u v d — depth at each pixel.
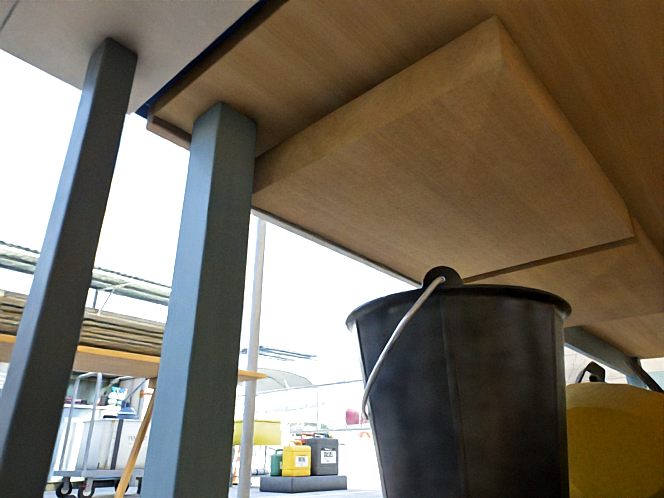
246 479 2.251
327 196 0.728
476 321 0.548
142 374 1.896
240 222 0.650
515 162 0.645
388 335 0.590
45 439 0.415
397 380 0.572
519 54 0.543
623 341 2.117
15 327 1.420
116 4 0.536
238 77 0.647
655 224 1.058
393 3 0.543
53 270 0.456
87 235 0.489
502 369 0.535
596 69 0.637
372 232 0.845
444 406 0.534
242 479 2.248
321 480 4.636
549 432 0.538
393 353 0.581
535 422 0.530
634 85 0.665
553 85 0.663
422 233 0.849
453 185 0.699
